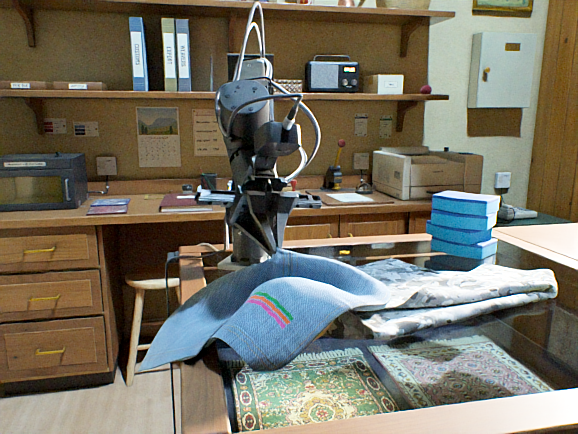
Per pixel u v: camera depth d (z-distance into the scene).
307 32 2.452
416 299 0.632
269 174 0.624
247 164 0.630
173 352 0.534
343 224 2.155
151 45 2.314
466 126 2.744
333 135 2.594
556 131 2.671
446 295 0.647
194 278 0.765
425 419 0.414
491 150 2.809
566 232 1.065
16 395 2.063
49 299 1.918
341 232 2.161
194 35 2.344
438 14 2.318
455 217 0.872
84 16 2.230
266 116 0.623
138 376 2.211
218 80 2.412
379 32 2.528
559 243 0.975
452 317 0.598
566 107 2.598
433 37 2.594
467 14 2.606
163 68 2.347
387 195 2.405
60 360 2.017
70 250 1.932
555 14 2.642
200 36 2.351
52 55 2.236
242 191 0.596
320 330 0.496
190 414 0.420
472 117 2.740
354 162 2.626
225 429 0.400
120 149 2.385
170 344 0.556
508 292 0.670
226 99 0.608
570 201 2.598
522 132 2.826
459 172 2.288
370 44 2.531
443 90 2.669
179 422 1.883
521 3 2.646
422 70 2.620
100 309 2.010
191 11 2.210
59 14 2.207
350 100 2.453
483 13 2.623
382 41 2.541
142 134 2.386
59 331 1.991
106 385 2.138
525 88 2.663
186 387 0.461
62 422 1.884
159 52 2.328
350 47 2.513
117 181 2.385
